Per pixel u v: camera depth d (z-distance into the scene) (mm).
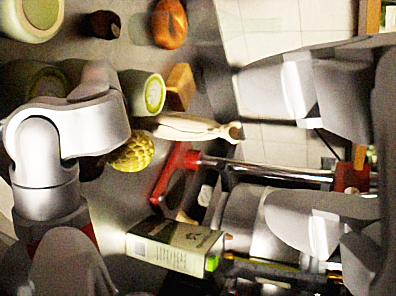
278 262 911
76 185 279
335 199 114
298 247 120
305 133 1057
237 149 1167
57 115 264
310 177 766
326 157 1084
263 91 121
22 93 391
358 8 739
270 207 133
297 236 119
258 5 851
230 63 1003
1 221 1130
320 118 106
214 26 929
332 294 1099
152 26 775
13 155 259
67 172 267
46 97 293
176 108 869
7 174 442
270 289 1167
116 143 269
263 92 121
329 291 1094
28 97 396
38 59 495
